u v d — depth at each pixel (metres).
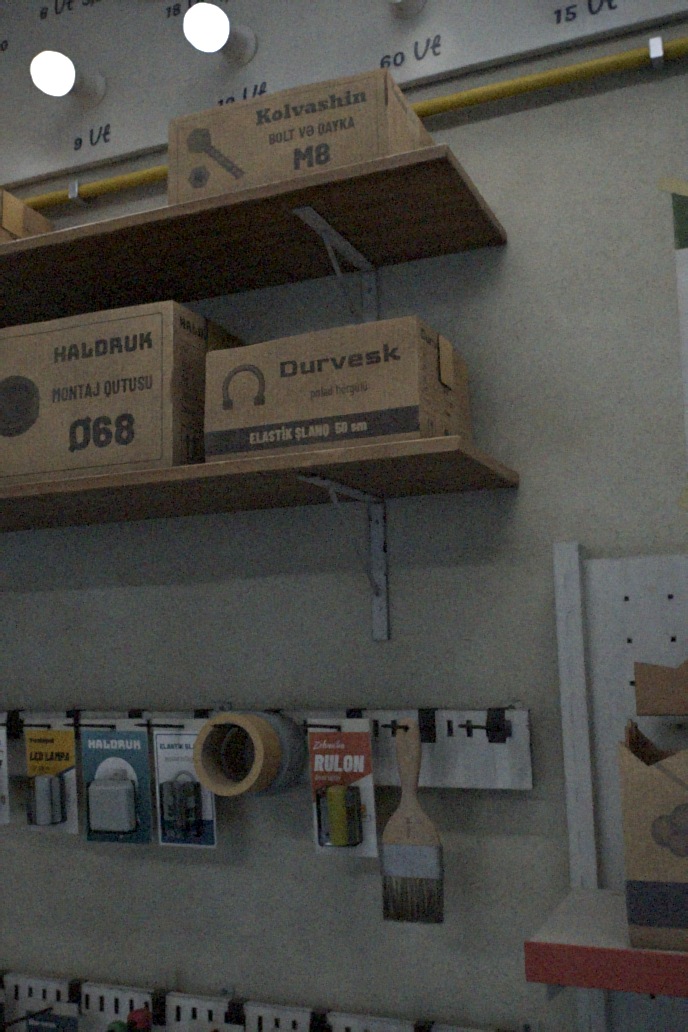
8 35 1.756
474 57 1.405
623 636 1.219
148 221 1.276
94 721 1.428
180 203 1.262
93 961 1.491
